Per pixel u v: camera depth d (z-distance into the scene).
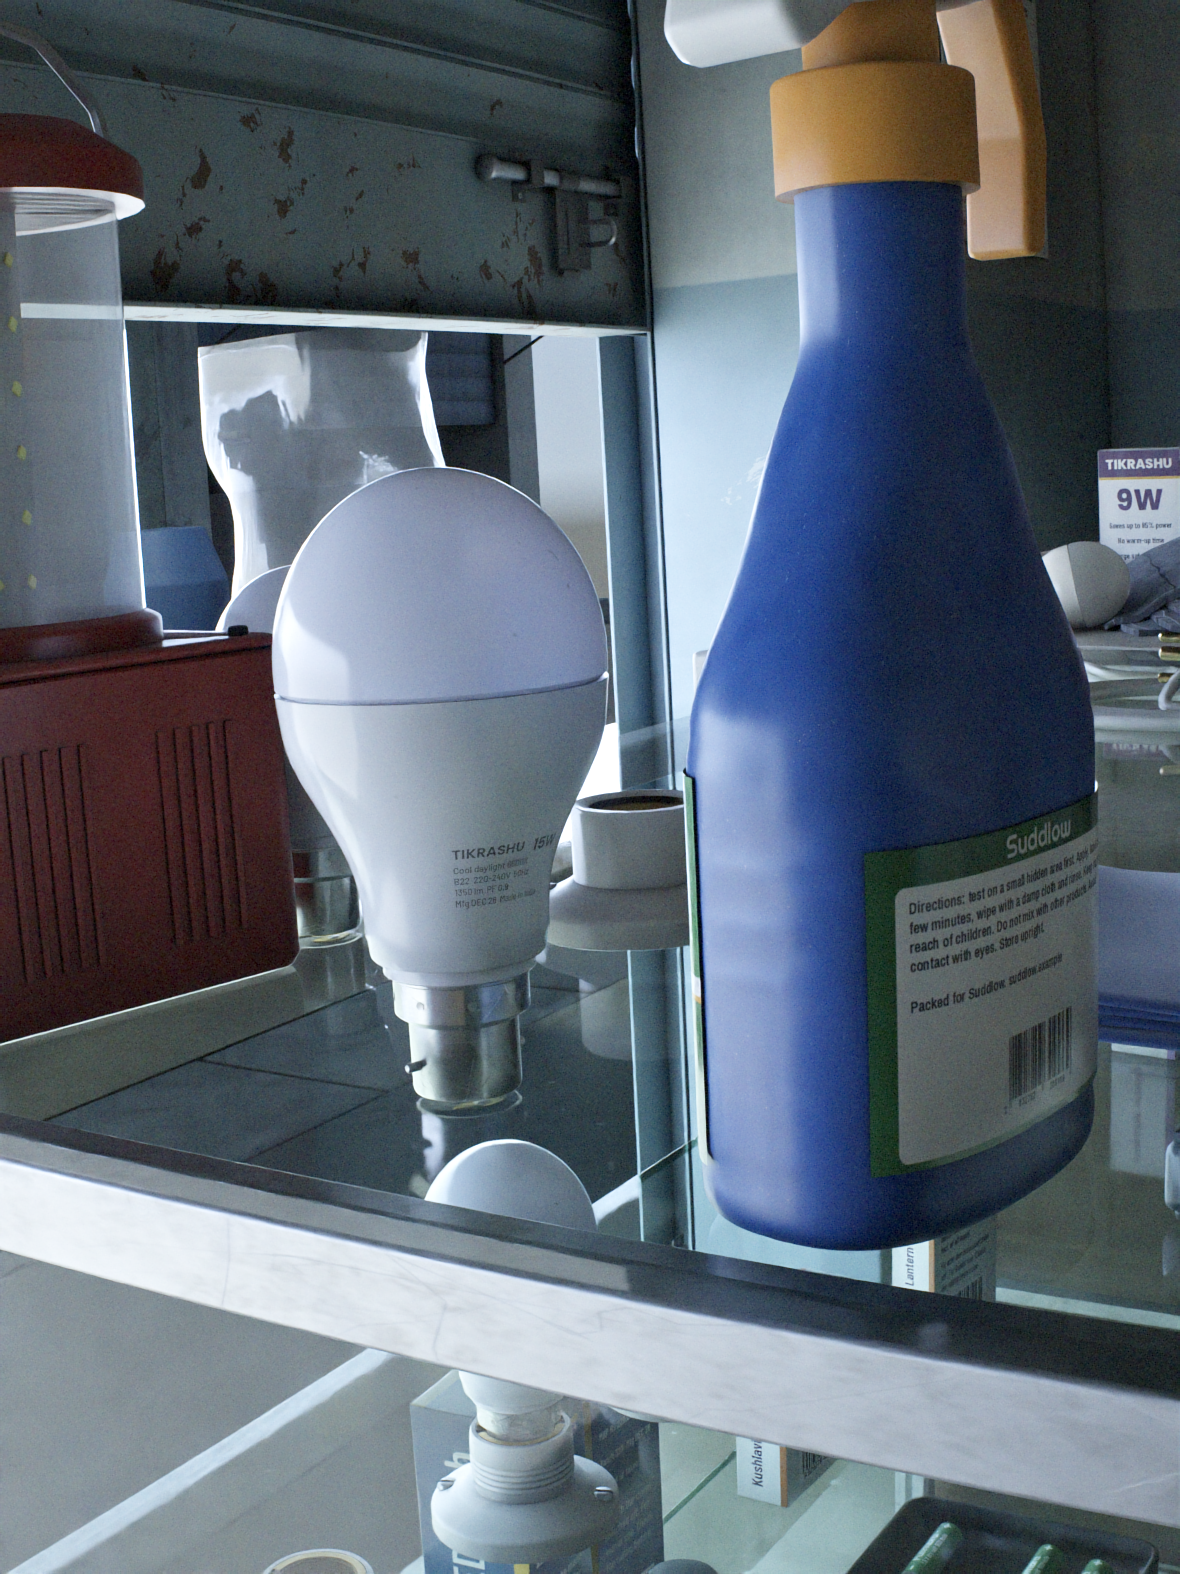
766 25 0.268
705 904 0.302
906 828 0.285
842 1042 0.290
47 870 0.443
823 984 0.289
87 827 0.449
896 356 0.294
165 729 0.463
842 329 0.297
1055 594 0.318
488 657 0.346
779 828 0.288
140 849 0.461
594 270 1.931
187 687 0.467
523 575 0.351
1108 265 2.533
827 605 0.287
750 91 1.865
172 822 0.467
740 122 1.877
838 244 0.295
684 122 1.909
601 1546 0.798
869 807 0.283
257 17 1.489
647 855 0.507
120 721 0.454
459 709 0.346
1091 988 0.325
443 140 1.706
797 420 0.301
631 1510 0.816
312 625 0.353
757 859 0.291
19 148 0.430
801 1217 0.297
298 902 0.526
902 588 0.288
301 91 1.552
